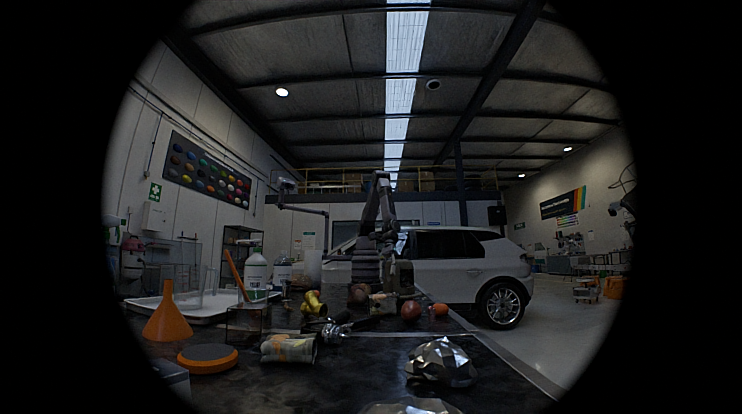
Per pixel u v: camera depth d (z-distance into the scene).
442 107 6.734
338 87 5.873
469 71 5.277
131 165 3.119
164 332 0.419
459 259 3.218
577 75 4.917
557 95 5.795
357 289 0.901
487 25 3.961
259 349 0.402
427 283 3.149
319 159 10.692
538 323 3.101
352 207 7.514
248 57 4.695
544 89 5.636
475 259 3.206
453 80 5.577
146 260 3.383
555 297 4.851
